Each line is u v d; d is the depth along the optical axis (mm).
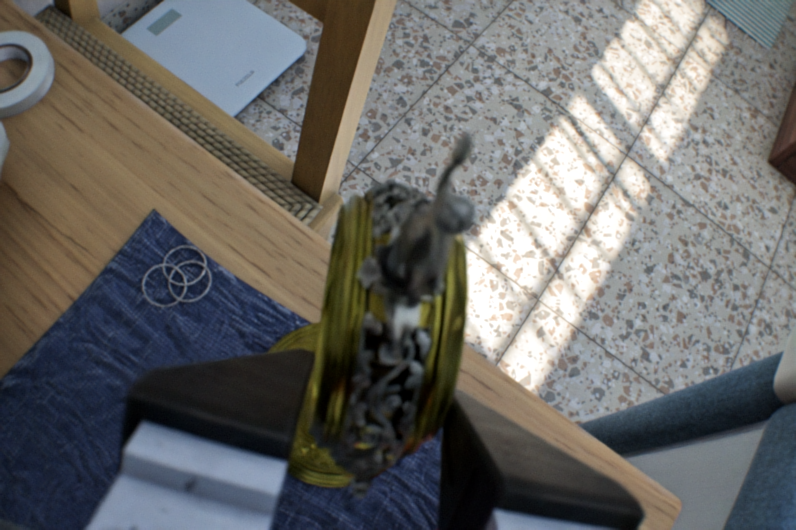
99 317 241
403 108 1210
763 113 1424
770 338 1180
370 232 127
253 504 84
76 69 282
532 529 92
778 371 342
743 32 1532
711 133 1356
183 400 91
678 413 454
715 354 1140
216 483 83
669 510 256
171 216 264
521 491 95
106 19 1085
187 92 634
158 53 1123
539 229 1166
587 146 1263
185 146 278
